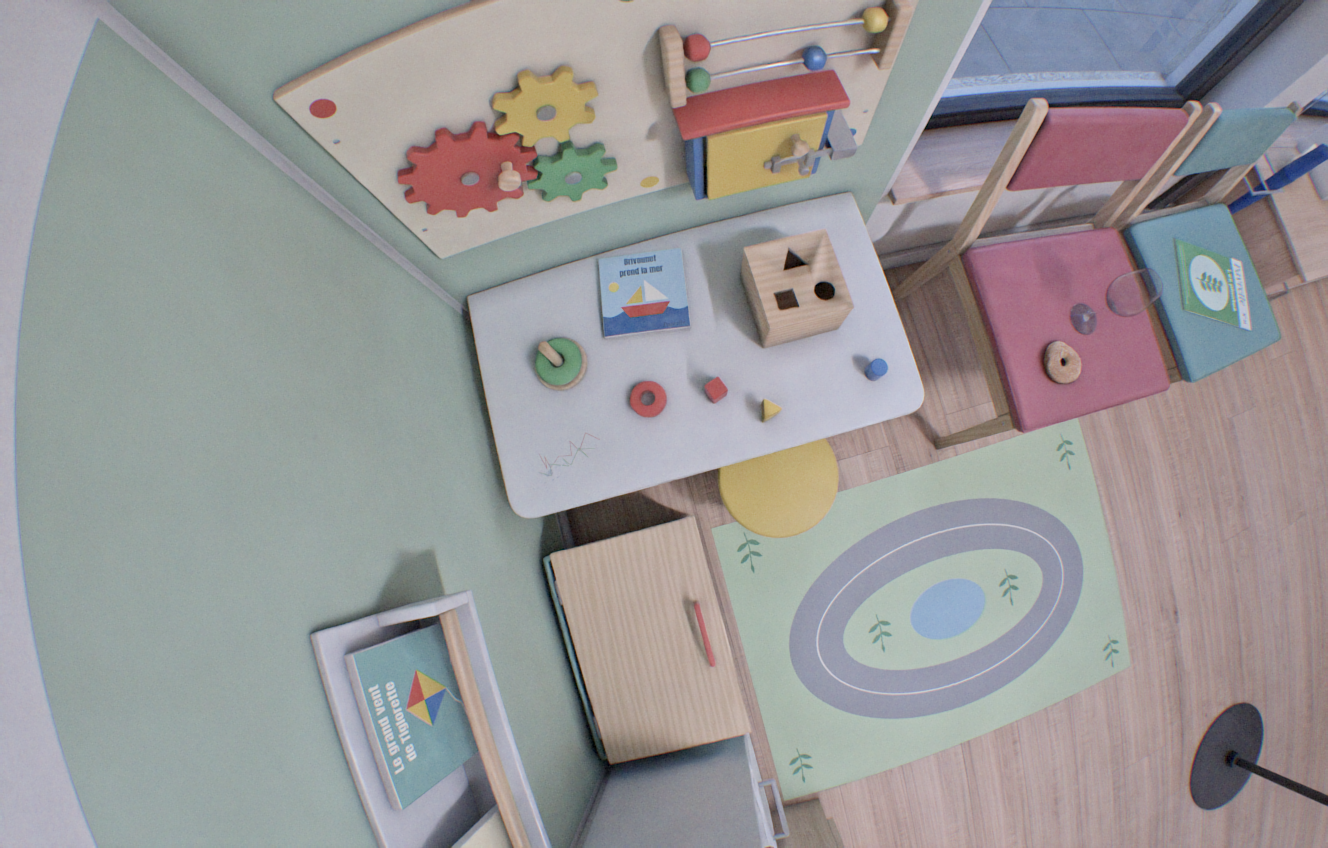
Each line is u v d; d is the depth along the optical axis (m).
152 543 0.296
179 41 0.328
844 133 0.730
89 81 0.248
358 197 0.667
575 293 1.043
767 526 1.205
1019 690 1.373
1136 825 1.282
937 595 1.420
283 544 0.441
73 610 0.217
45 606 0.198
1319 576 1.311
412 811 0.472
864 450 1.475
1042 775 1.337
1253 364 1.419
